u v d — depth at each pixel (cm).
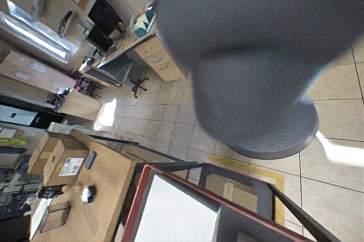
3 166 308.8
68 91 268.7
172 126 142.1
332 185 60.9
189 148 117.4
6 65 282.7
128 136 189.9
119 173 41.8
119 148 164.6
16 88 318.4
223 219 21.6
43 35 254.2
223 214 21.9
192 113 131.8
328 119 70.4
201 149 109.7
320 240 19.6
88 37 164.8
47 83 342.1
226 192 55.2
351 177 58.6
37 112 537.8
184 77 158.7
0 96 456.6
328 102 73.1
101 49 182.2
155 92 192.6
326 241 18.3
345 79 72.6
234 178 71.3
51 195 57.2
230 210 21.5
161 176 28.6
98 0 126.4
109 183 43.0
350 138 63.2
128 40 135.2
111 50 160.9
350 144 62.5
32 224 71.0
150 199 26.8
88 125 329.4
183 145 122.8
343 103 69.4
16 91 318.7
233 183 62.0
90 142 68.4
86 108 297.8
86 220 42.7
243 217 20.2
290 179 70.2
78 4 154.7
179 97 154.3
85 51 257.3
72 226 46.4
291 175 70.6
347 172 59.8
